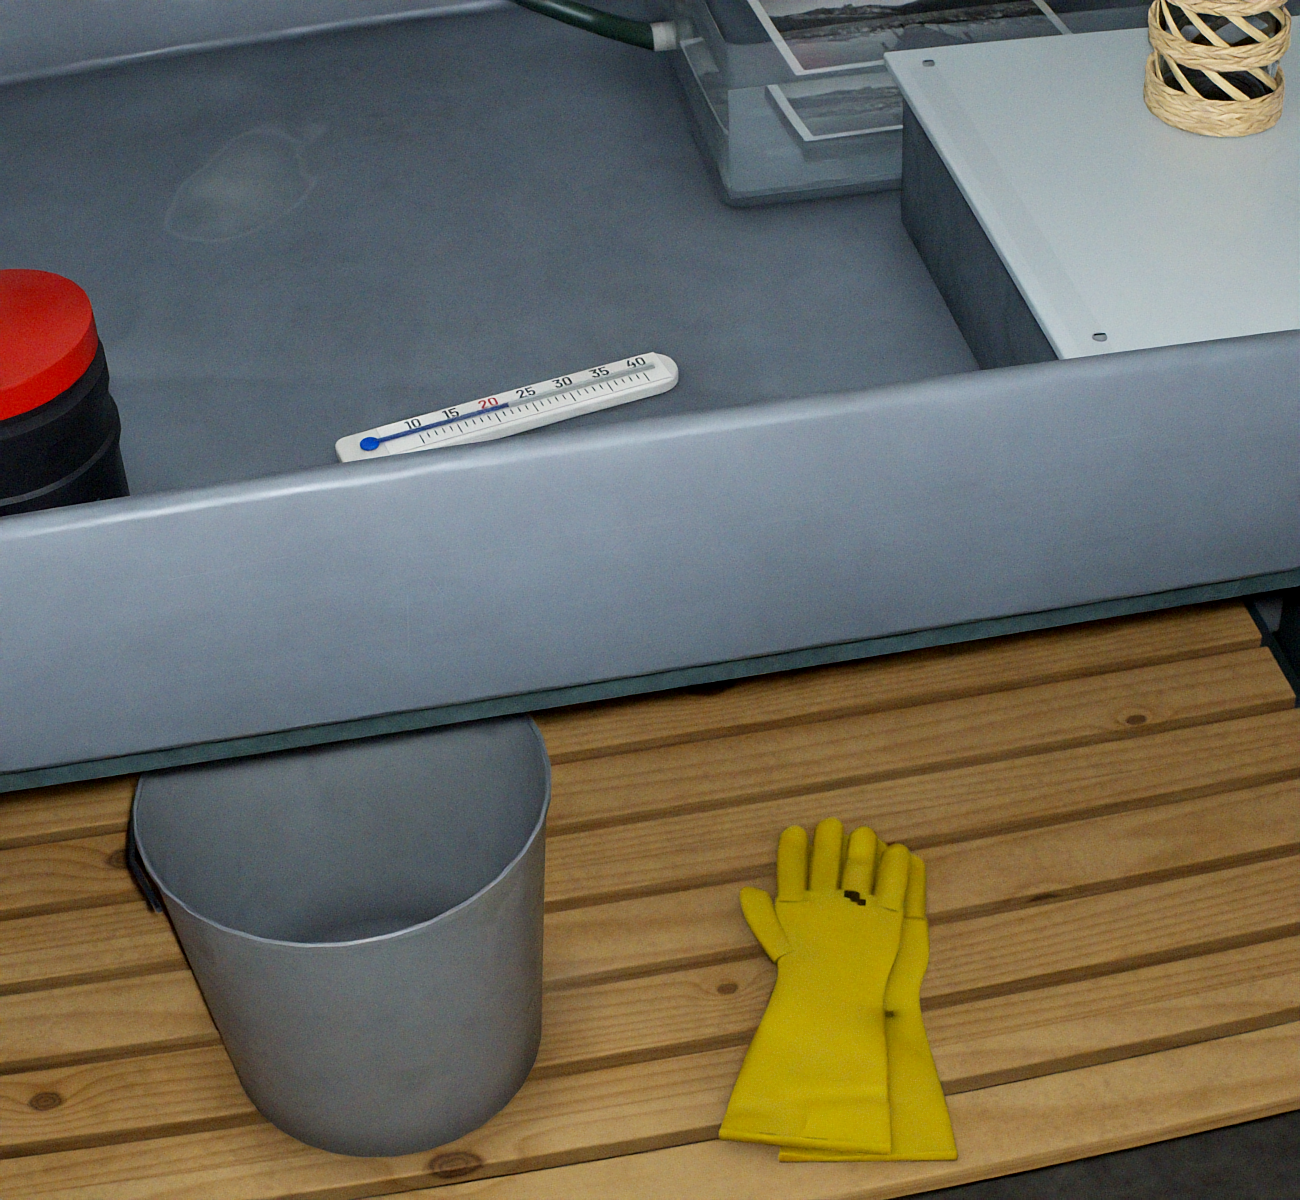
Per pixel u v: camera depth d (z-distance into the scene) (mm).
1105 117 1180
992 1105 1517
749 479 989
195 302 1278
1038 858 1685
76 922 1672
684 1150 1502
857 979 1587
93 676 990
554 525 986
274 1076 1459
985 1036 1562
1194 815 1709
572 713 1823
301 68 1488
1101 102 1192
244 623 987
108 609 969
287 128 1426
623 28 1434
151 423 1192
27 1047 1583
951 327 1228
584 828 1742
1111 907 1645
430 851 1617
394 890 1644
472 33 1514
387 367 1220
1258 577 1133
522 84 1454
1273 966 1594
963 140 1164
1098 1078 1529
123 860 1719
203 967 1412
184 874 1499
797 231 1306
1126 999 1580
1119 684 1821
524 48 1493
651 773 1769
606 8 1533
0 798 1773
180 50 1515
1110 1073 1532
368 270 1294
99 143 1427
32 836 1744
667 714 1817
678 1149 1503
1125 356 994
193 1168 1501
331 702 1025
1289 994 1574
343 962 1346
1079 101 1193
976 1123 1507
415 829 1608
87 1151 1513
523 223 1324
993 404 988
